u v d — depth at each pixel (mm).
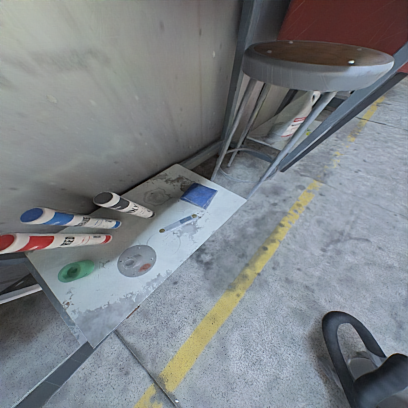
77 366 260
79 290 356
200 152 696
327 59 199
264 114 1032
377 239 628
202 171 852
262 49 230
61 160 317
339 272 550
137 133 403
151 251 401
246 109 769
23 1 164
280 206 719
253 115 447
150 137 447
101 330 314
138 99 335
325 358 405
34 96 222
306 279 535
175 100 409
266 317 470
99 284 364
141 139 428
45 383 221
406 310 486
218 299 496
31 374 393
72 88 244
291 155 596
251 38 373
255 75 225
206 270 547
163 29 270
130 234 440
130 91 310
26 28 177
